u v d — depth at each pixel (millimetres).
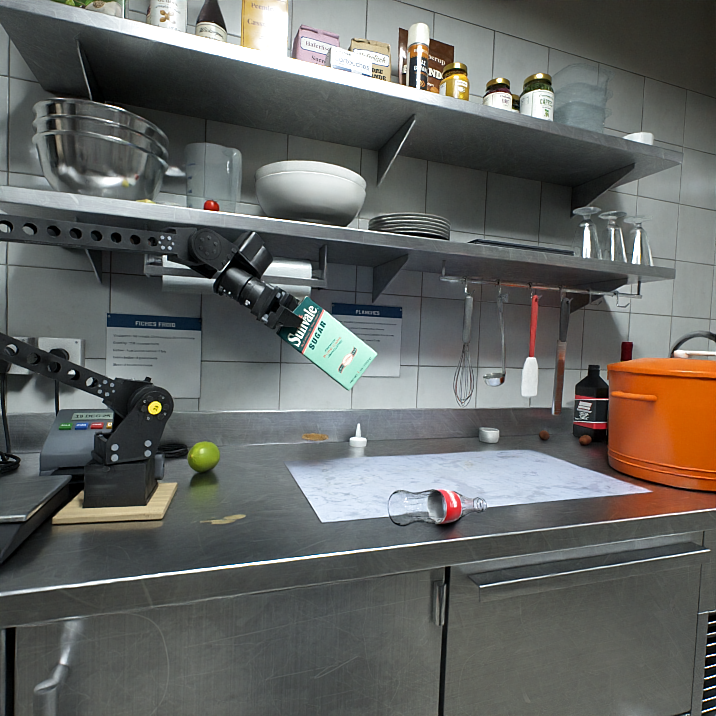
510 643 724
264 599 592
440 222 1098
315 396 1251
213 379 1162
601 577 734
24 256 1018
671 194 1639
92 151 831
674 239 1655
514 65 1401
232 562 567
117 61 897
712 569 873
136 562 558
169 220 855
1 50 986
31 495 653
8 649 511
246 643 588
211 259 790
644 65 1568
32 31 817
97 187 860
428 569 670
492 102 1130
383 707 657
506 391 1453
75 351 1020
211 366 1159
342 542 636
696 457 933
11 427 1011
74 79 968
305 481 896
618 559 763
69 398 1061
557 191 1477
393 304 1312
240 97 1014
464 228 1374
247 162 1162
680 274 1674
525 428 1462
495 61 1379
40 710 462
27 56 892
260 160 1172
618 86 1536
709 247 1715
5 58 989
